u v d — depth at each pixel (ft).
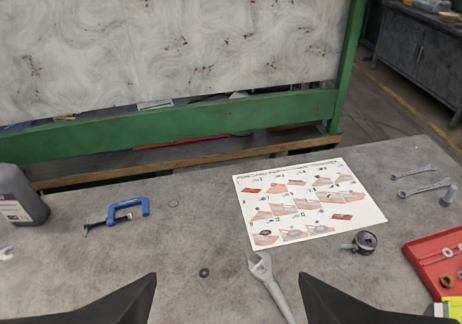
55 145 2.534
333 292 0.334
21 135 2.382
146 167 2.928
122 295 0.319
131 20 2.073
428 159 2.822
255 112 2.772
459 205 2.337
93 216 2.383
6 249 2.090
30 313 1.726
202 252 2.100
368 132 7.959
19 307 1.752
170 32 2.200
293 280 1.912
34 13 1.862
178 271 1.987
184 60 2.377
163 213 2.394
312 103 2.844
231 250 2.106
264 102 2.716
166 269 2.000
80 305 1.790
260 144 3.093
